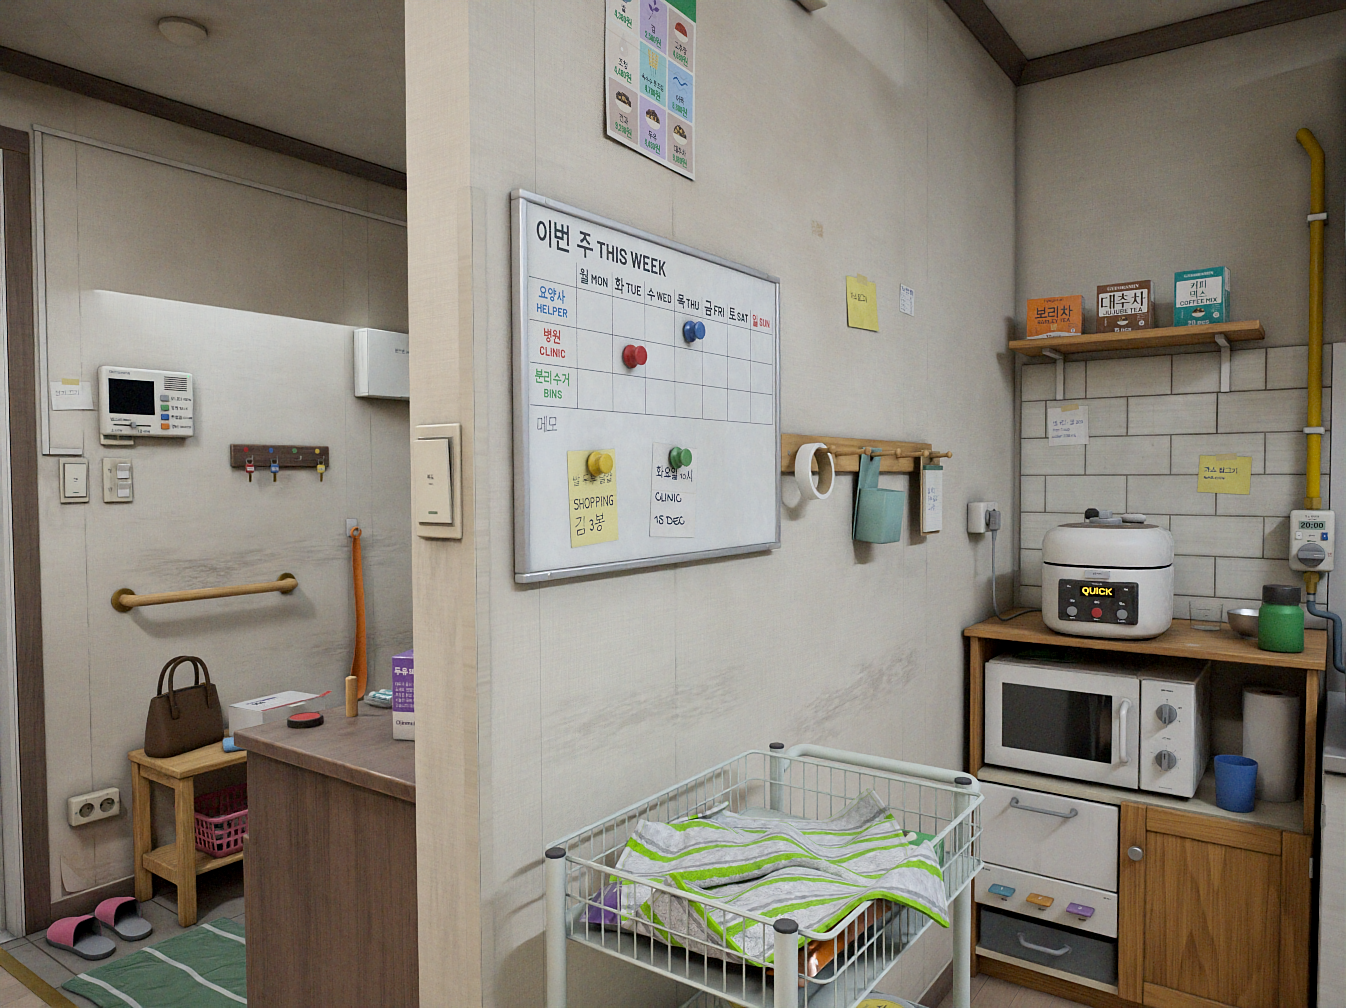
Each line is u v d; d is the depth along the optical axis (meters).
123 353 2.608
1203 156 2.249
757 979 0.879
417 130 0.988
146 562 2.667
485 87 0.958
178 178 2.723
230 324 2.859
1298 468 2.149
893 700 1.866
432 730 1.003
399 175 3.323
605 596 1.128
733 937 0.882
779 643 1.481
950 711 2.144
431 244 0.980
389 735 1.234
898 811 1.897
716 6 1.305
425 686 1.008
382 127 2.895
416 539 1.009
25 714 2.417
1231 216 2.219
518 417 0.989
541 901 1.044
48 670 2.466
